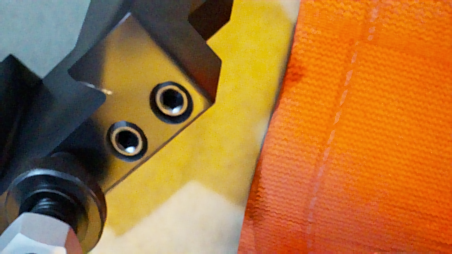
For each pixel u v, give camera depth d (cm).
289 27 27.2
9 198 24.4
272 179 28.5
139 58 23.5
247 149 29.3
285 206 28.7
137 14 23.0
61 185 24.0
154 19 23.4
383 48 26.2
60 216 23.9
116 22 23.2
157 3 23.8
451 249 29.0
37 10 27.9
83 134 24.7
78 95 25.9
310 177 28.4
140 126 24.4
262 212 28.7
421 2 21.3
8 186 26.0
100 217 24.3
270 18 27.1
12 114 28.2
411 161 27.9
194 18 26.1
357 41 26.2
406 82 26.7
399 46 22.2
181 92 23.9
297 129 27.7
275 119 27.7
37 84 29.0
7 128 27.8
